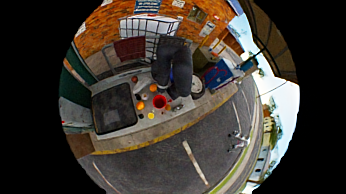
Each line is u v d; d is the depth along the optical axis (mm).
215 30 2317
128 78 548
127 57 633
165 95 634
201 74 1573
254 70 1591
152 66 350
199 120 1565
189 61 215
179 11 1184
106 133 296
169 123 1306
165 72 356
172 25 767
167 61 288
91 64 807
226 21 1553
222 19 1484
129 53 562
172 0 654
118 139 804
